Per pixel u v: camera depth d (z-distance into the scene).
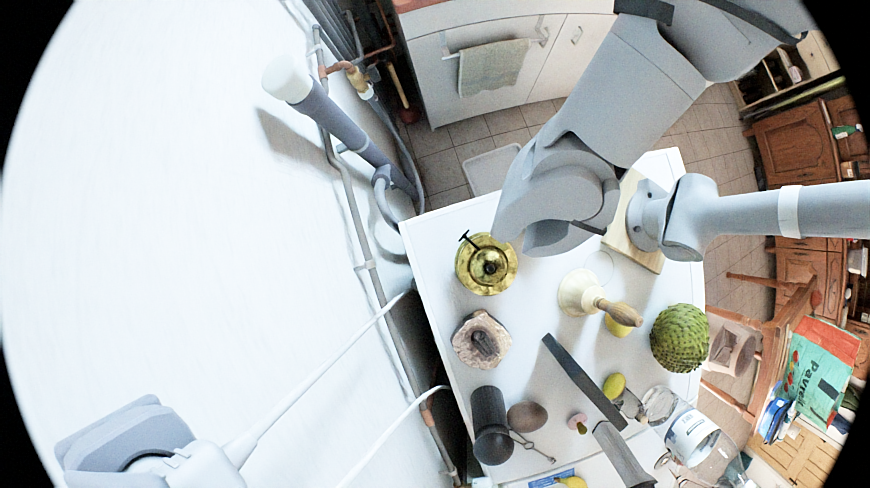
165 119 0.096
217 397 0.106
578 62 0.728
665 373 0.372
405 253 0.763
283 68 0.188
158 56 0.075
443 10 0.425
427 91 0.787
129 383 0.054
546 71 0.785
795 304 0.384
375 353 0.360
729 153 0.989
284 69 0.188
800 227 0.067
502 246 0.344
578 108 0.122
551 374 0.393
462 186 1.208
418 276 0.393
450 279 0.393
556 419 0.399
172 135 0.105
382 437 0.187
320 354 0.234
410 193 0.922
